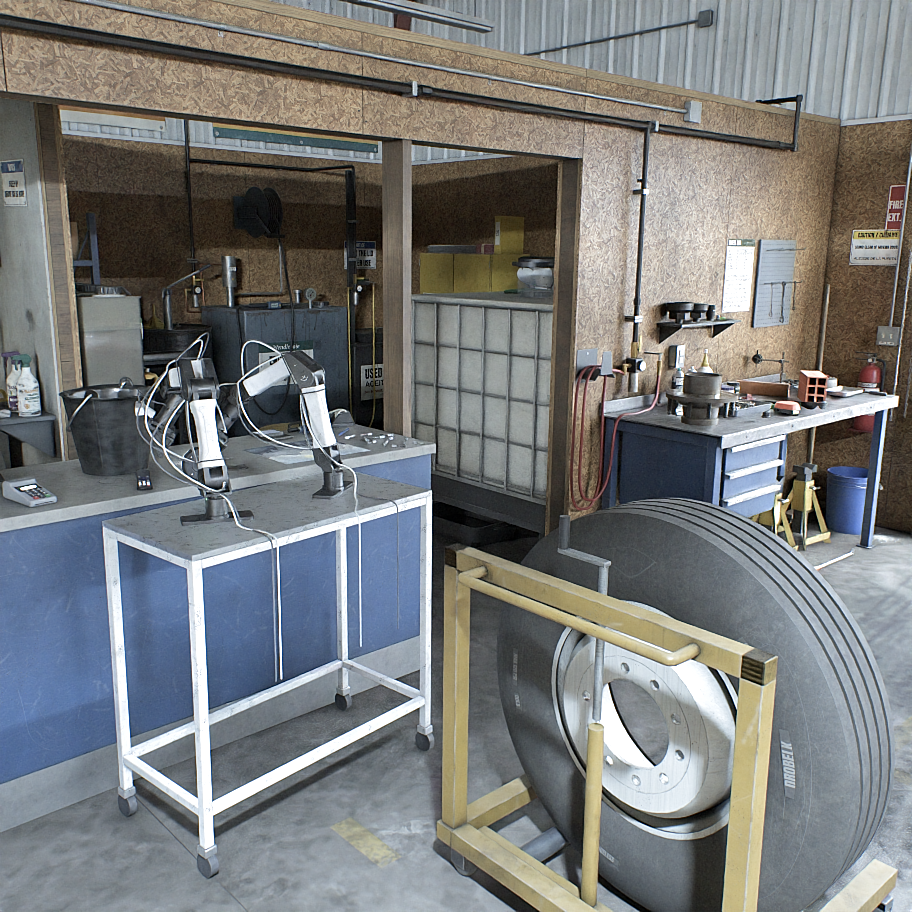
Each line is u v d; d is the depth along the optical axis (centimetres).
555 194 745.1
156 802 290.5
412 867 261.4
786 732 199.2
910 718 349.1
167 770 307.9
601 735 218.3
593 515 235.1
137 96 283.5
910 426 566.1
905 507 575.1
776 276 549.3
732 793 183.6
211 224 754.2
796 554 216.9
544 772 257.2
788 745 199.3
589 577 234.7
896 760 320.4
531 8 740.2
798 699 197.0
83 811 285.9
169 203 727.9
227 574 313.1
